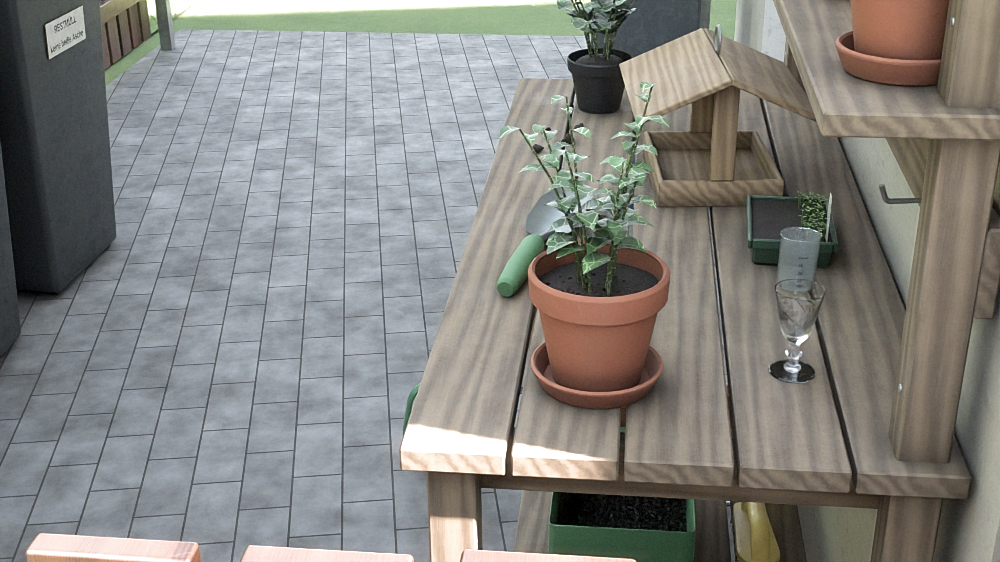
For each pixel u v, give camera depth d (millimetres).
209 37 5707
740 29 3855
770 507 1998
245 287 3380
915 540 1146
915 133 966
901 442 1104
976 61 958
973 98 970
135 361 3022
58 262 3296
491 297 1410
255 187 4037
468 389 1230
